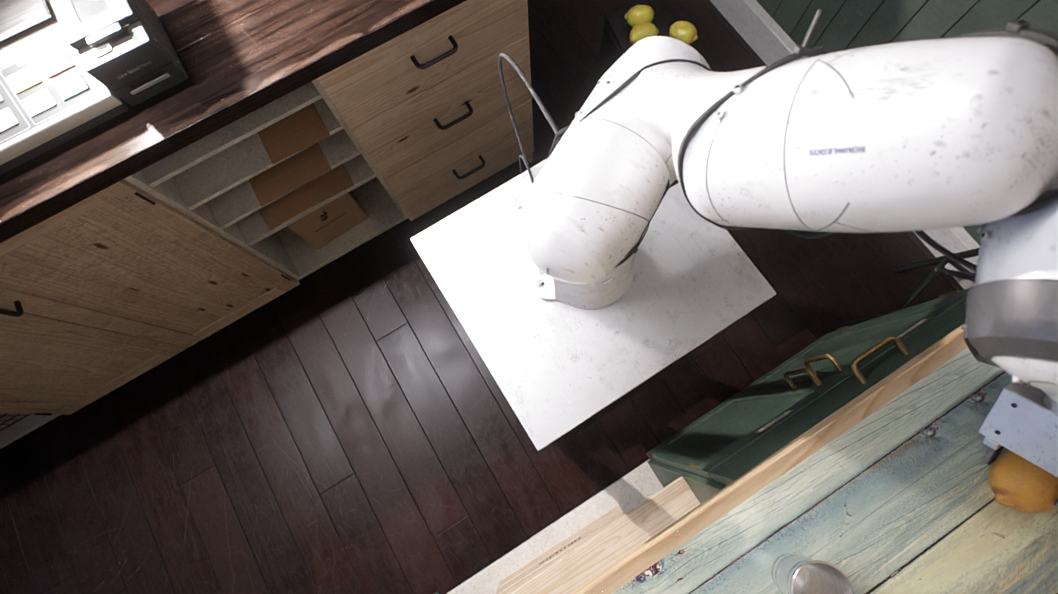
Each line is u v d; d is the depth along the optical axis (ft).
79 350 4.526
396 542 5.215
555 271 1.461
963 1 4.259
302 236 5.292
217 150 3.551
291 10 3.256
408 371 5.660
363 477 5.388
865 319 5.301
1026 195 0.805
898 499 2.411
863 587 2.322
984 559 2.336
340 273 5.979
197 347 5.804
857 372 2.916
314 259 5.656
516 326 2.571
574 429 5.446
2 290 3.467
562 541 4.794
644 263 2.635
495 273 2.646
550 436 2.430
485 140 5.169
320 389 5.639
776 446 2.782
